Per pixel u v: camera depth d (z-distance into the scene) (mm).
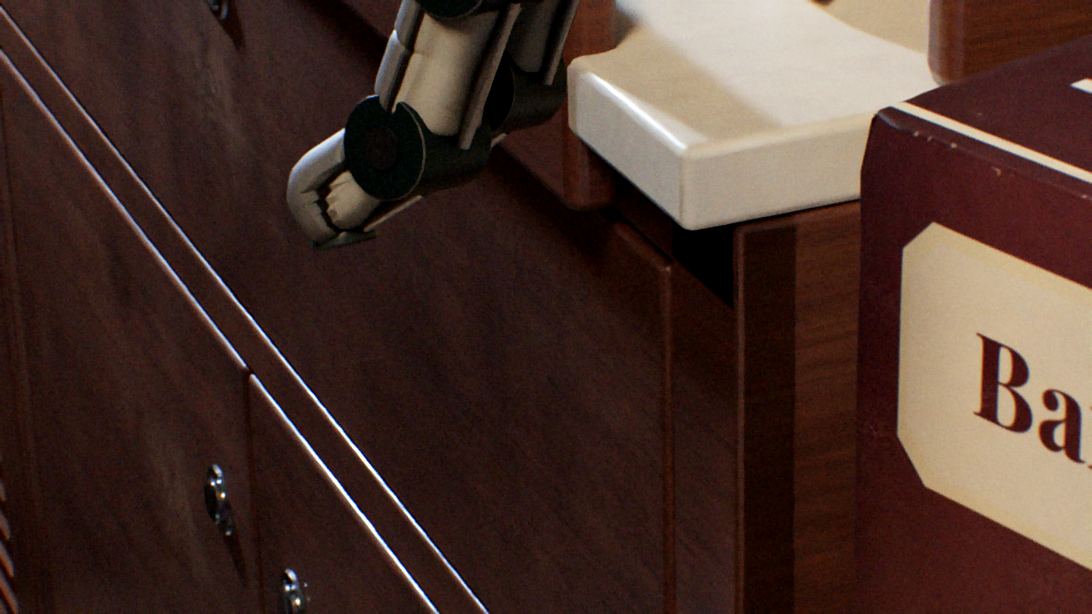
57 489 1444
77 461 1391
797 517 729
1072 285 521
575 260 785
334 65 939
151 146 1163
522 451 848
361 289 955
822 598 740
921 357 556
